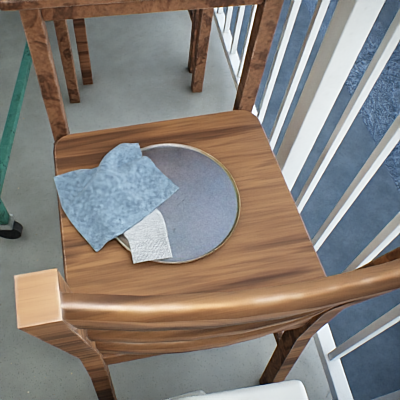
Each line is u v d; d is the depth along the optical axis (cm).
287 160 105.5
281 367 88.0
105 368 70.3
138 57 164.9
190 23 175.2
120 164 82.1
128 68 161.7
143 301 29.1
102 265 73.0
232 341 57.6
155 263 73.1
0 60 164.7
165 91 155.3
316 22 88.5
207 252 73.6
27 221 127.8
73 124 147.5
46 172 137.0
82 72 152.4
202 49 139.3
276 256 73.6
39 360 107.1
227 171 82.0
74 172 82.5
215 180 81.4
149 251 73.4
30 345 109.0
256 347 108.3
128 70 161.2
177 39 170.1
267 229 76.3
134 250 73.3
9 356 107.7
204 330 44.5
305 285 29.6
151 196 79.1
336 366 95.8
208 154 84.2
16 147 142.5
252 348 108.2
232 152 85.4
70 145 86.6
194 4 77.8
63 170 83.4
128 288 70.8
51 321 28.3
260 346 108.4
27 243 124.0
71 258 73.7
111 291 70.6
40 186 134.3
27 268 120.0
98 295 29.4
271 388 69.3
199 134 87.8
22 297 28.9
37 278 29.4
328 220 90.6
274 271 72.2
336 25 76.9
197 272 72.2
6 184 134.8
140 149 84.4
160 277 71.8
